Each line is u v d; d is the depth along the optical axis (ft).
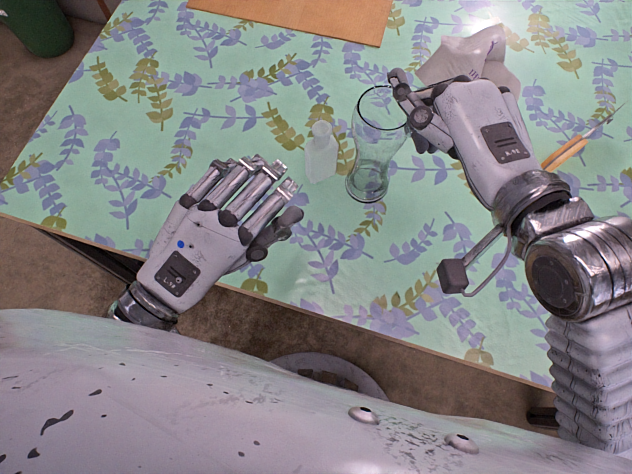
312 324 4.360
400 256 2.166
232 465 0.187
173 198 2.278
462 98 1.258
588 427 1.095
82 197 2.278
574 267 0.951
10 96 5.378
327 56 2.633
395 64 2.613
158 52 2.639
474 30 2.715
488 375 4.193
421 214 2.251
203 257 1.339
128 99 2.510
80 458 0.179
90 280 4.522
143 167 2.346
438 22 2.738
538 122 2.464
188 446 0.192
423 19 2.747
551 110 2.495
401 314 2.060
